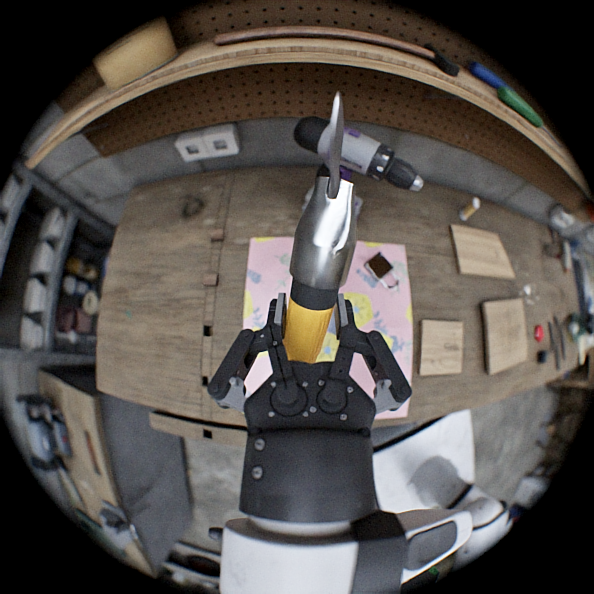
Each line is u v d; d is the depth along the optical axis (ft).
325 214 0.479
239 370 0.496
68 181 1.388
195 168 1.770
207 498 3.639
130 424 2.290
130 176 1.683
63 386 1.662
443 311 1.499
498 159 1.054
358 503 0.229
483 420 3.797
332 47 0.377
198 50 0.470
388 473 1.709
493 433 3.680
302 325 0.621
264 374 1.446
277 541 0.176
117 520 1.179
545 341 1.389
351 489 0.242
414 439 1.773
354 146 0.873
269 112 1.106
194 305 1.550
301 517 0.205
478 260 1.522
